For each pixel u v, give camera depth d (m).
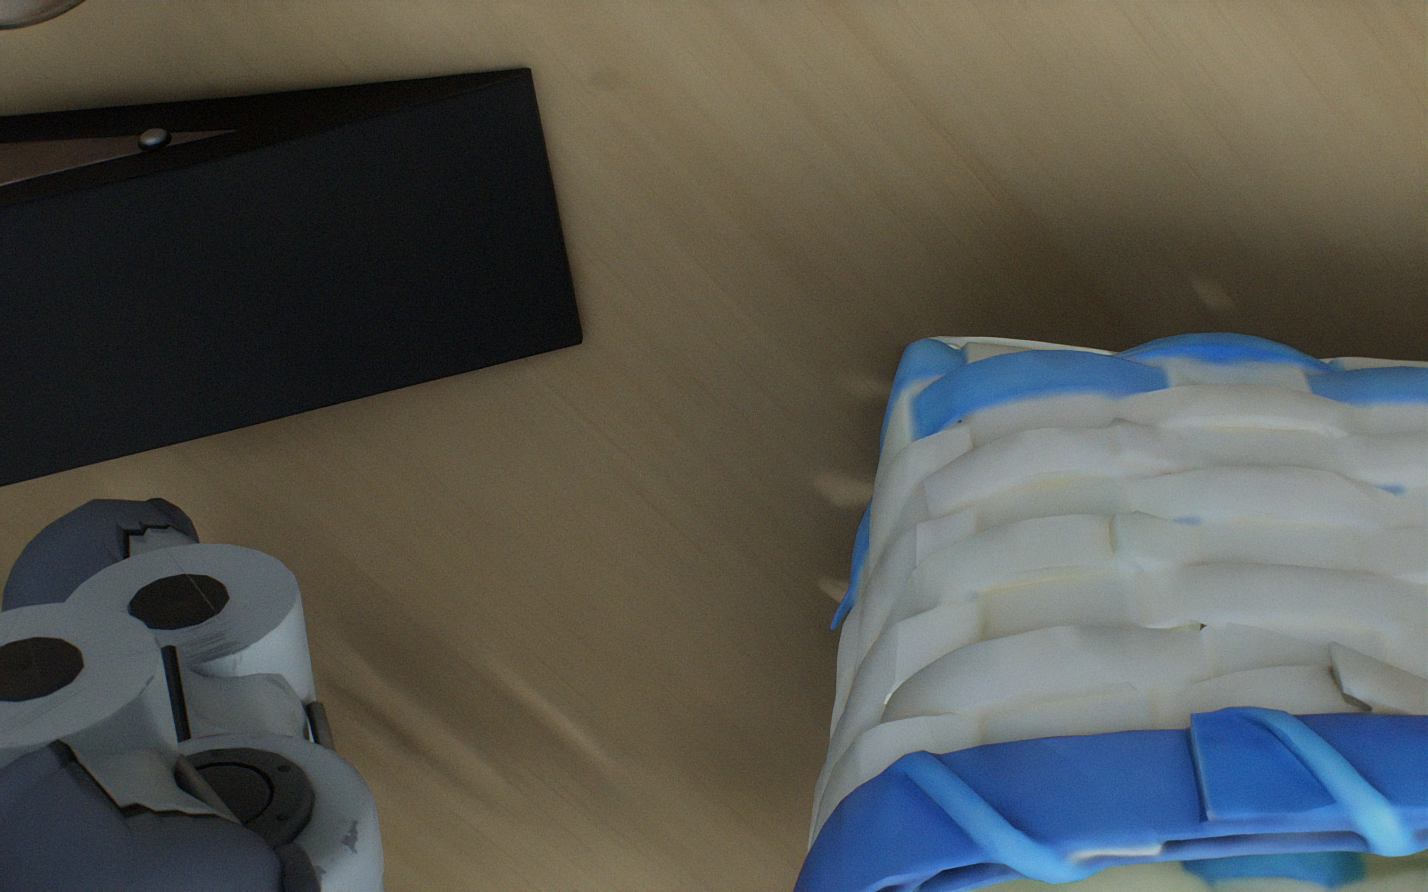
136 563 0.257
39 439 0.355
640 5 0.334
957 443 0.329
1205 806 0.253
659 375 0.377
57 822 0.172
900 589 0.312
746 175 0.351
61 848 0.170
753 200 0.354
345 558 0.406
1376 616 0.284
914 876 0.259
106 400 0.354
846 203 0.354
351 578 0.409
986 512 0.311
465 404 0.383
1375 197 0.348
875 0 0.331
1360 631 0.283
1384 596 0.288
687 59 0.339
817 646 0.414
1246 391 0.324
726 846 0.450
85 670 0.187
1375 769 0.256
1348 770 0.253
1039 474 0.312
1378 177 0.346
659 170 0.352
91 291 0.342
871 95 0.341
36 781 0.177
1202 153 0.345
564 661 0.420
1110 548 0.295
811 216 0.355
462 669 0.423
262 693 0.241
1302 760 0.256
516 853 0.455
